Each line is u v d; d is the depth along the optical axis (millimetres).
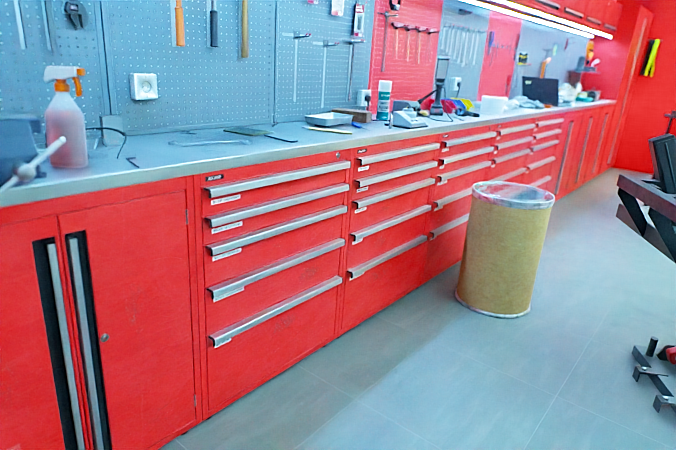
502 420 1860
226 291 1585
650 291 3053
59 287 1174
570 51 5421
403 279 2641
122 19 1573
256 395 1906
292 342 1996
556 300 2852
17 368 1157
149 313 1409
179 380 1568
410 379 2062
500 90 4160
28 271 1119
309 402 1887
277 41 2101
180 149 1539
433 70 3195
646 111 6539
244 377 1817
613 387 2098
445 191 2763
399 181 2330
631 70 6104
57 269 1159
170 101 1781
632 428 1863
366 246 2251
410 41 2899
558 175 4675
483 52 3707
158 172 1308
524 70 4410
